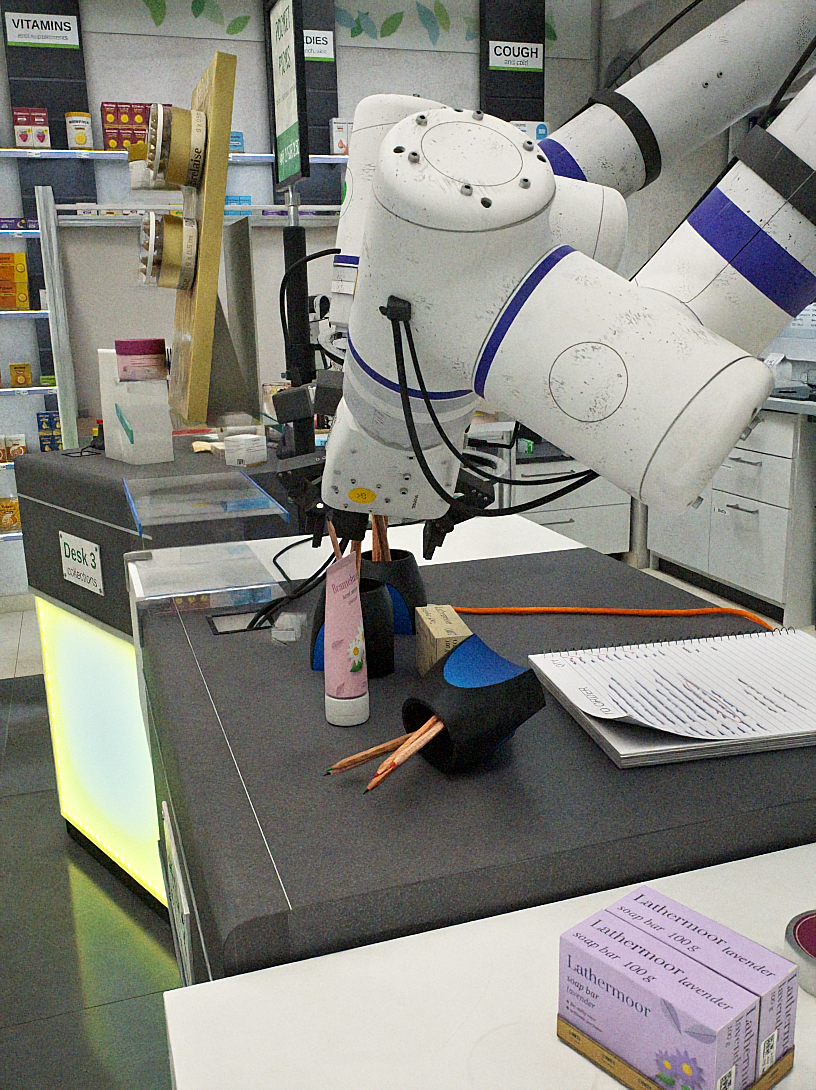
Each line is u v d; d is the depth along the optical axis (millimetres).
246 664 946
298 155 1589
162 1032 1882
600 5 4783
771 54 1009
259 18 4316
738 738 730
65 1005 1961
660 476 532
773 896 612
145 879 2233
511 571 1244
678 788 687
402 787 698
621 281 550
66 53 4048
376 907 578
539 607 1074
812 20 1009
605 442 540
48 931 2197
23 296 4064
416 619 906
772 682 834
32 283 4197
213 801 687
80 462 2224
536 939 577
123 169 4283
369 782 707
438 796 684
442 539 820
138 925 2210
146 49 4209
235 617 1101
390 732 788
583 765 724
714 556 4412
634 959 465
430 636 846
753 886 623
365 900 575
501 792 688
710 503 4401
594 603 1106
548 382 540
